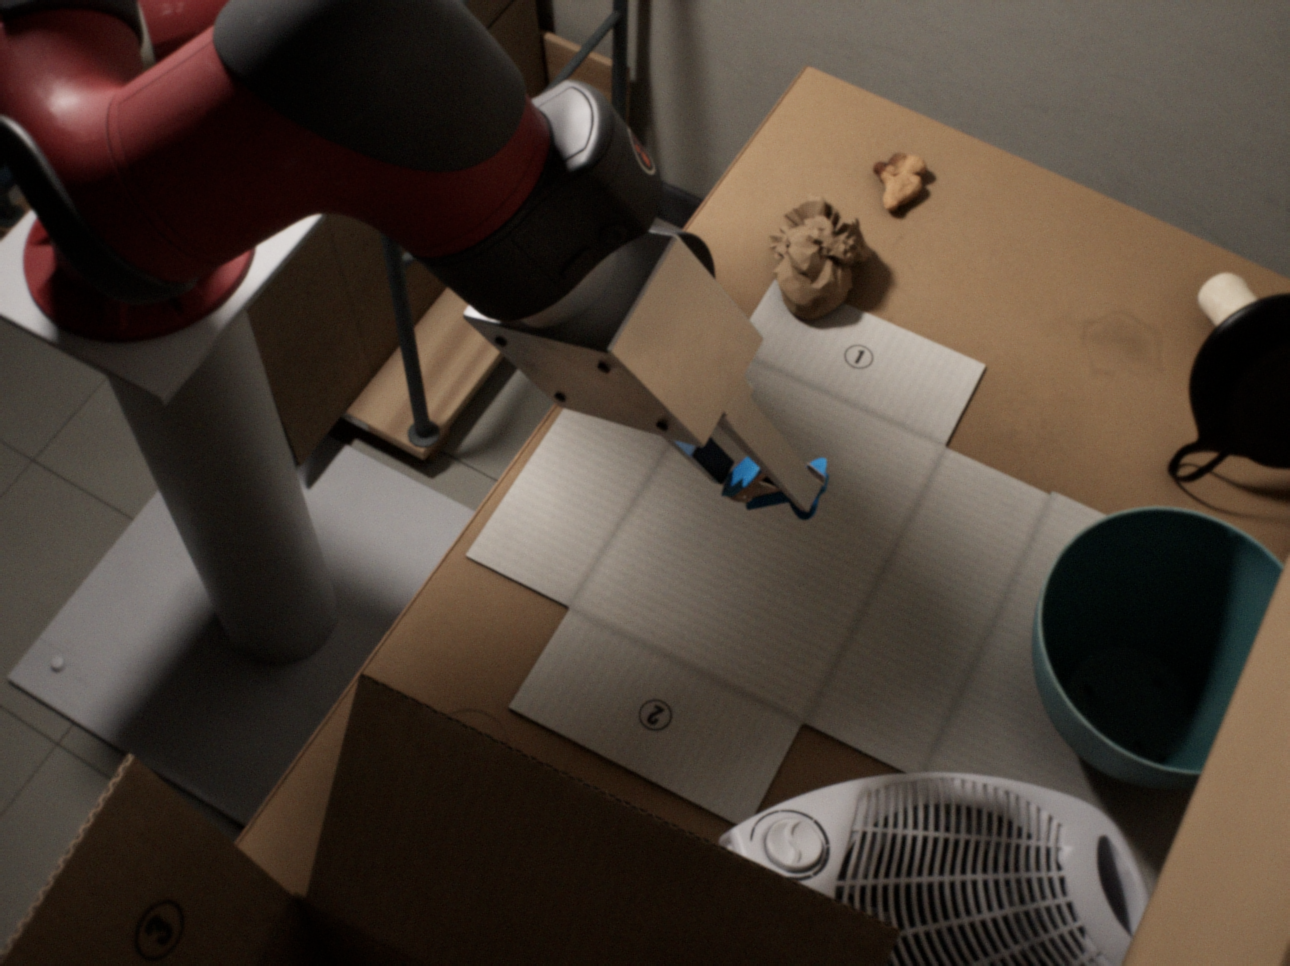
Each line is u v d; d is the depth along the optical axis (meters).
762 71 2.074
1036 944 0.897
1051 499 1.155
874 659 1.086
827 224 1.209
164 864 0.694
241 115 0.598
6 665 2.014
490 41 0.630
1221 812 0.653
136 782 0.675
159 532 2.106
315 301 1.953
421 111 0.600
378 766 0.727
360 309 2.059
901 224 1.288
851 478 1.160
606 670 1.077
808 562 1.124
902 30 1.893
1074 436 1.187
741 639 1.092
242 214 0.626
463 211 0.639
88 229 0.634
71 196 0.634
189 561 2.085
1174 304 1.254
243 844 1.011
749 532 1.135
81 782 1.937
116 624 2.035
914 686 1.077
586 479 1.153
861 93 1.362
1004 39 1.821
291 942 0.792
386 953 0.780
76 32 0.659
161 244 0.634
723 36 2.061
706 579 1.115
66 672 1.999
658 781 1.038
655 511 1.141
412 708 0.710
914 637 1.096
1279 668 0.685
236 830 1.913
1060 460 1.176
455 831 0.723
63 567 2.089
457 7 0.616
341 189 0.623
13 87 0.646
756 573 1.118
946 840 0.978
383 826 0.737
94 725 1.963
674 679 1.075
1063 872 0.925
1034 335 1.234
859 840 0.921
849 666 1.083
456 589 1.109
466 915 0.738
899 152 1.310
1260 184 1.783
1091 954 0.901
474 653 1.084
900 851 0.965
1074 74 1.806
